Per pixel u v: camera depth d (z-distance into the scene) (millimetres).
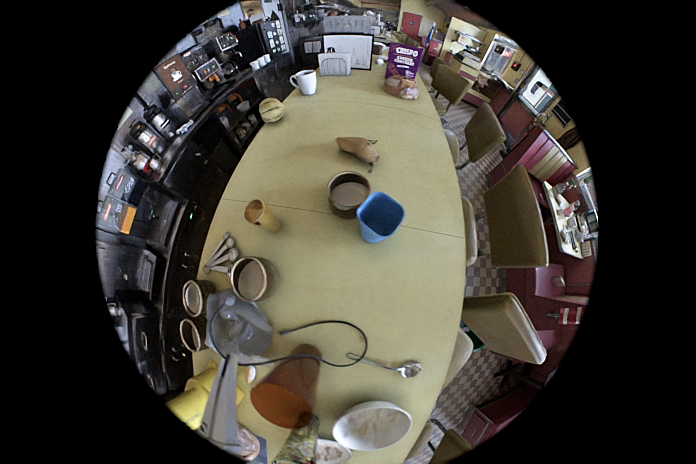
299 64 2120
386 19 3174
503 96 1408
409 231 313
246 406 177
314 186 346
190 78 394
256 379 211
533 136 642
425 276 284
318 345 246
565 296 441
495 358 841
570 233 476
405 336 249
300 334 252
